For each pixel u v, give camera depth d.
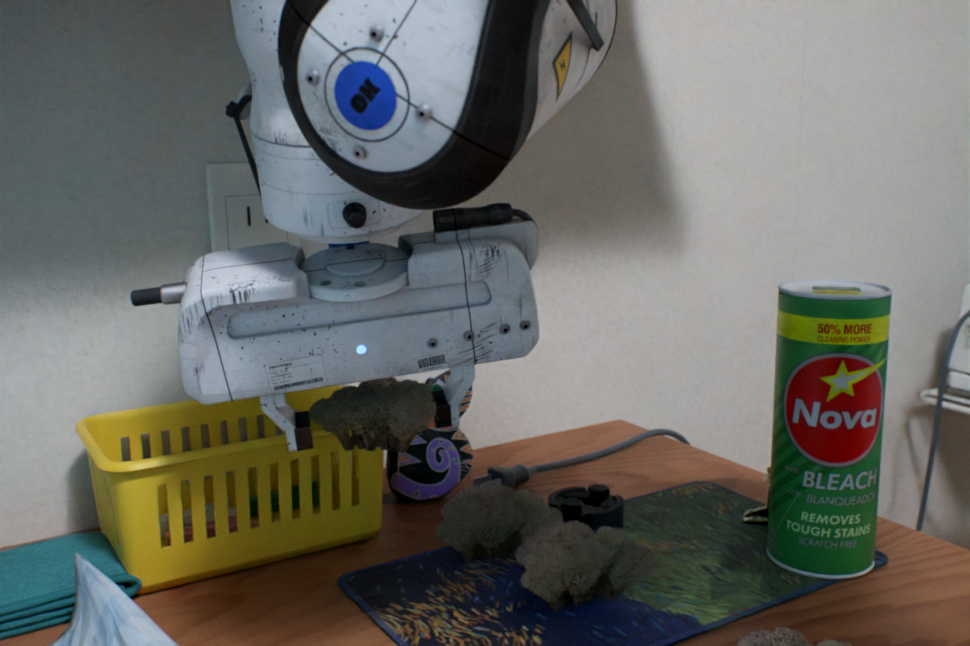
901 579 0.591
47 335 0.657
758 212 0.999
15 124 0.627
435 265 0.511
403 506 0.722
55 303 0.657
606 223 0.896
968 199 1.188
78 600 0.513
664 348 0.960
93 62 0.645
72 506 0.684
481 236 0.525
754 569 0.603
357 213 0.450
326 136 0.338
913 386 1.189
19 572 0.578
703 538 0.651
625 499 0.724
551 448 0.852
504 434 0.873
